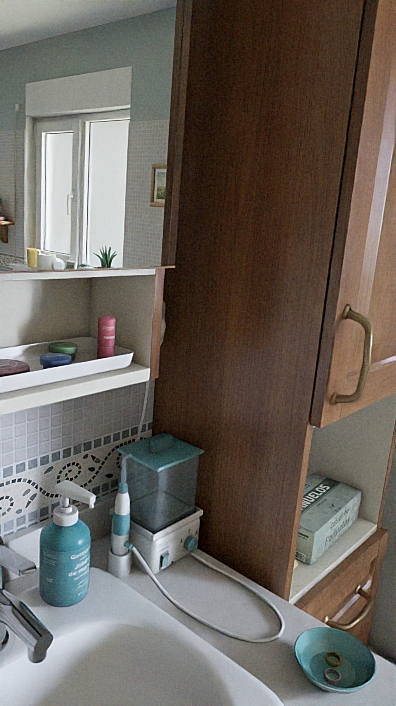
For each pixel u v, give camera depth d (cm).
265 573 89.6
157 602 82.1
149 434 103.2
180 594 84.2
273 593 86.1
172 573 88.9
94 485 95.3
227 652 73.6
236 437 89.8
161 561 87.4
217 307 88.7
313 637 75.0
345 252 73.3
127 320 80.1
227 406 90.1
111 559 86.5
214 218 86.7
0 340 75.1
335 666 71.7
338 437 117.8
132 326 79.6
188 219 90.3
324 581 96.7
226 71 81.5
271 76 76.6
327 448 119.9
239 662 72.1
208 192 86.8
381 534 112.9
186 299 93.0
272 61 76.2
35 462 84.8
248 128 80.3
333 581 97.0
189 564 91.5
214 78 83.1
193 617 79.0
